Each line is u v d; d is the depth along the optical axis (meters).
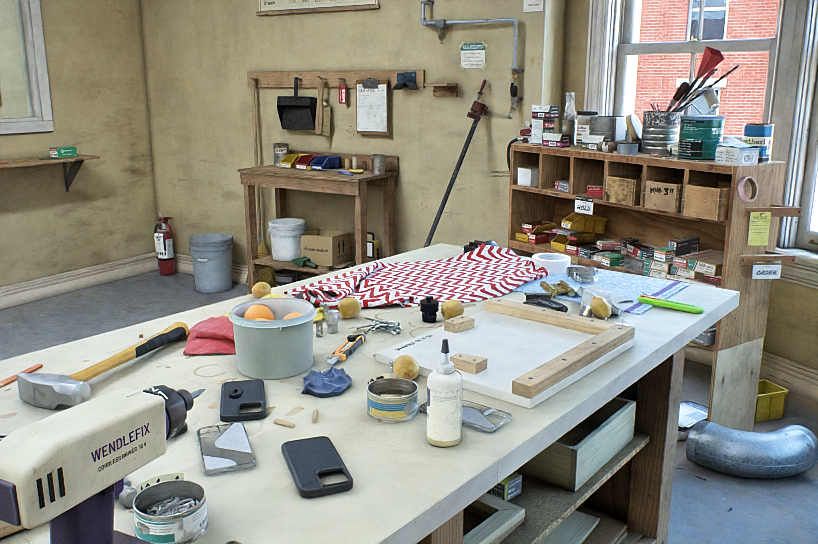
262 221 5.246
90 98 5.197
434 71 4.309
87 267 5.339
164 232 5.596
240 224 5.363
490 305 1.786
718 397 2.934
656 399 2.017
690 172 2.875
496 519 1.587
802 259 3.391
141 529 0.911
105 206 5.408
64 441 0.639
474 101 4.142
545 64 3.986
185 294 5.164
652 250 3.177
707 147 2.842
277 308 1.546
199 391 0.823
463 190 4.369
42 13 4.830
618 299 1.921
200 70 5.260
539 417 1.267
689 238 3.133
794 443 2.719
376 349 1.589
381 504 1.006
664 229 3.358
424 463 1.114
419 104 4.405
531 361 1.471
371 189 4.707
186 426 1.209
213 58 5.174
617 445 1.944
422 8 4.190
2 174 4.744
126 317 4.658
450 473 1.085
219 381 1.418
